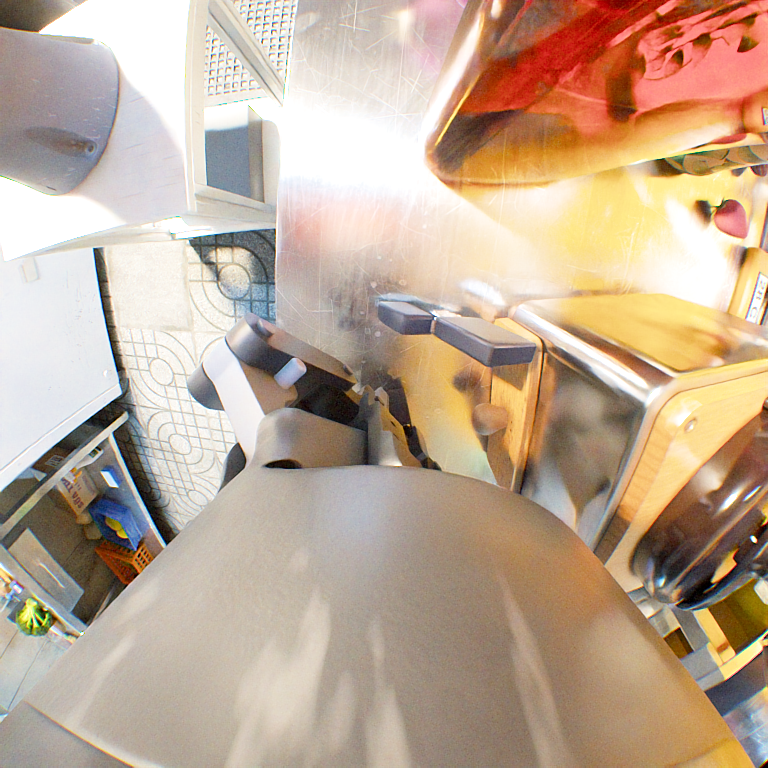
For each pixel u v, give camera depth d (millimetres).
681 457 61
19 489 915
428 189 134
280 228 142
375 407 94
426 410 189
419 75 108
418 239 145
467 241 145
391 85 111
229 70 651
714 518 53
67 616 661
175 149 269
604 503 82
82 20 159
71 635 782
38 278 625
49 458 1019
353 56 104
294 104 115
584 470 93
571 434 103
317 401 108
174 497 1476
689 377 60
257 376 66
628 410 71
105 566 1457
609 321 103
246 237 901
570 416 103
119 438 1298
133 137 256
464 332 118
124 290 965
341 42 100
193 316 1018
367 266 151
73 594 727
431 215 139
